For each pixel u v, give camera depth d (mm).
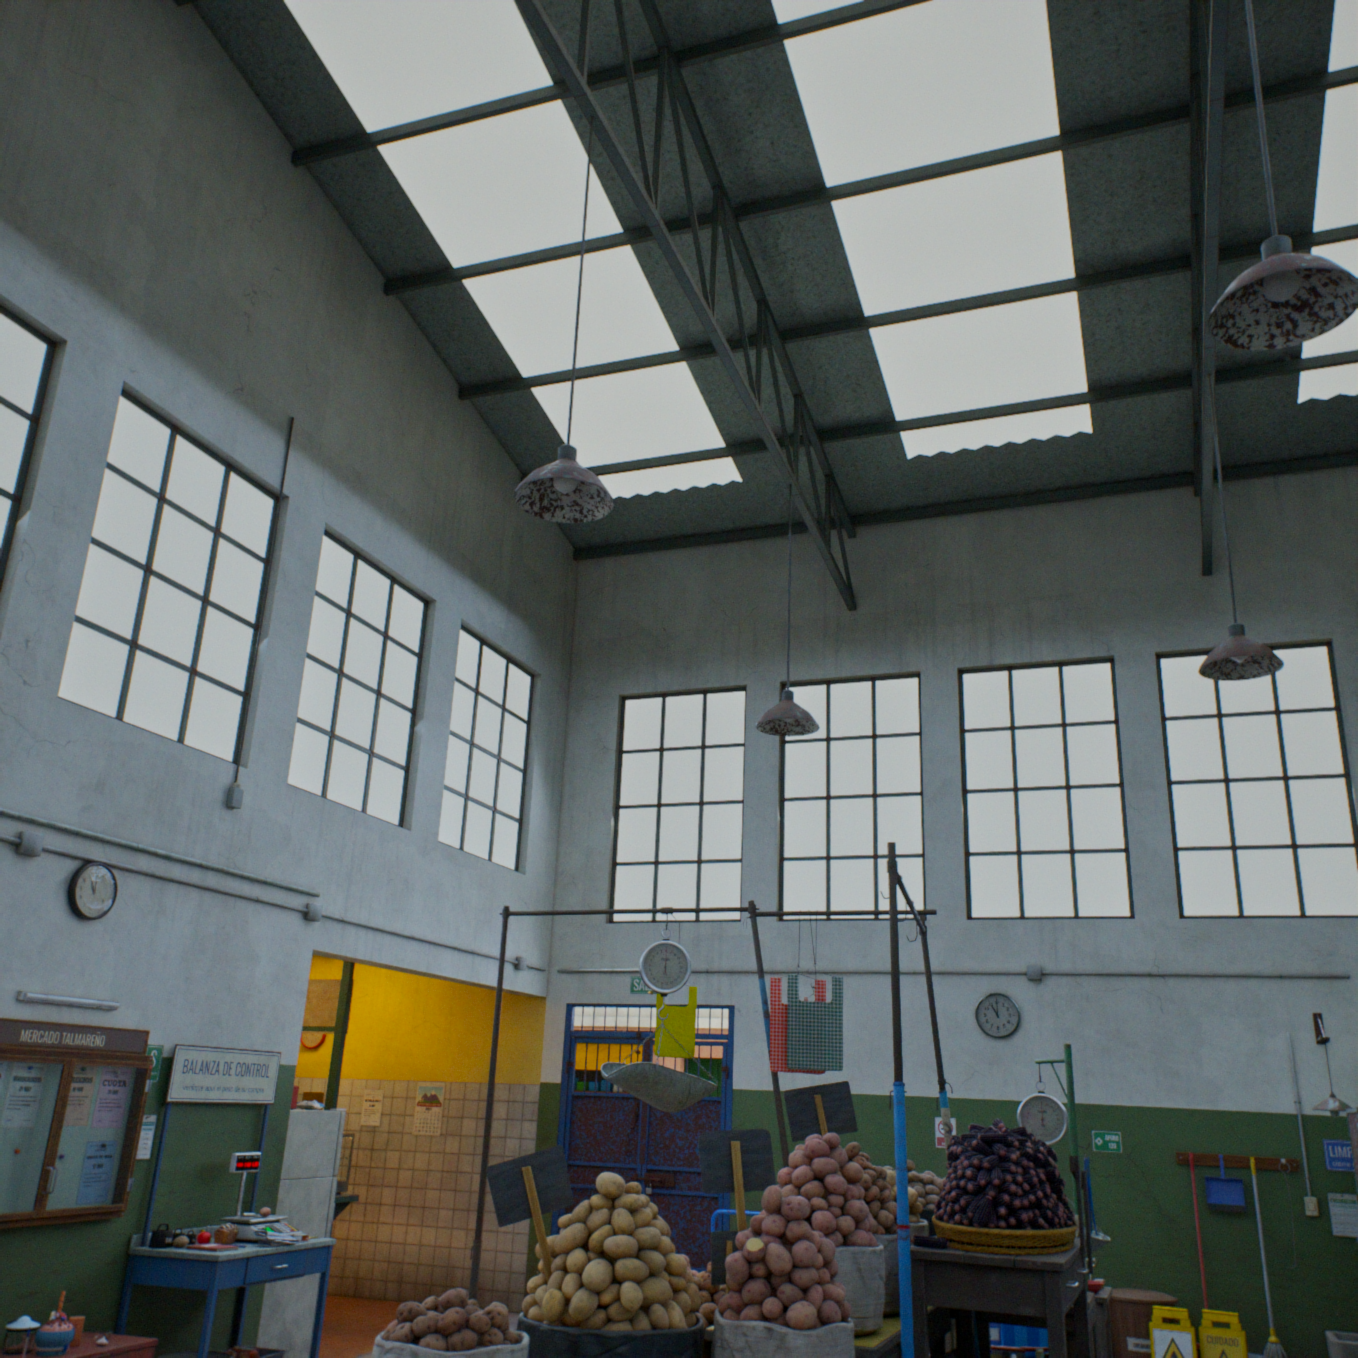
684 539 12429
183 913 7382
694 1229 10463
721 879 11407
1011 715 10932
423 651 10161
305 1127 8302
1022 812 10660
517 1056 11454
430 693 10077
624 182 7084
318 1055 12175
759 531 12160
